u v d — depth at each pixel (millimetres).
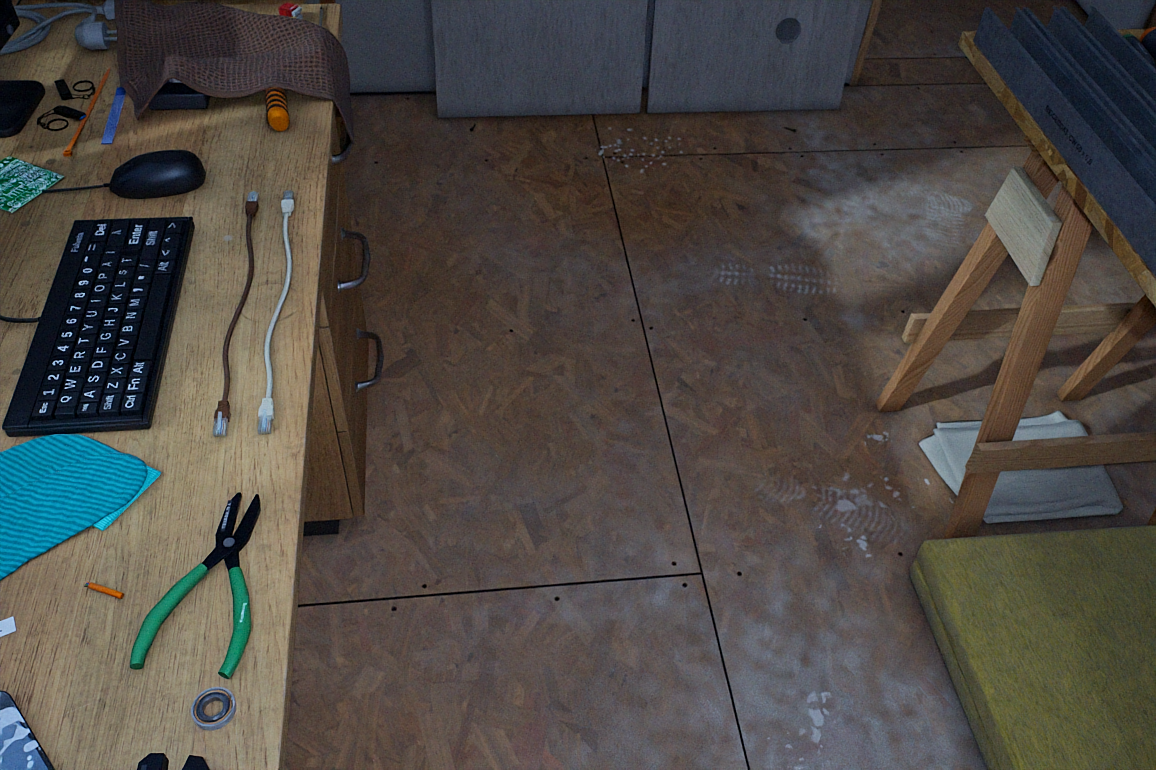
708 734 1523
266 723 732
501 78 2594
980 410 2018
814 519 1810
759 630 1650
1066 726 1457
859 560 1755
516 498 1807
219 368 970
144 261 1039
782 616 1670
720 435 1935
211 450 901
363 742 1487
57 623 778
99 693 741
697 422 1955
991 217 1512
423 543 1731
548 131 2622
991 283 2294
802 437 1943
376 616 1630
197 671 757
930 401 2028
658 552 1744
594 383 2012
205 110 1273
